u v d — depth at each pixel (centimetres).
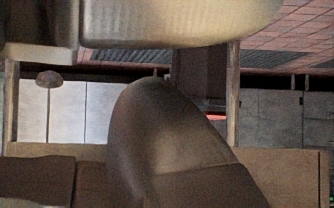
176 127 9.6
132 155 9.4
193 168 8.9
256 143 540.3
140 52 454.0
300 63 496.0
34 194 11.9
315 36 383.0
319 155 131.4
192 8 9.3
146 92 10.5
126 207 9.2
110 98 520.9
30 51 9.7
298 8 312.3
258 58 470.3
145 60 493.3
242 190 8.5
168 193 8.3
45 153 121.0
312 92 552.1
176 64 380.0
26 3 10.6
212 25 9.6
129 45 9.7
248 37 391.3
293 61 485.8
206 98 350.7
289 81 618.4
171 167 8.9
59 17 9.4
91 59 495.0
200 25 9.6
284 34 378.0
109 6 9.1
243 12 9.6
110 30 9.4
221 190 8.5
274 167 128.8
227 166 8.9
